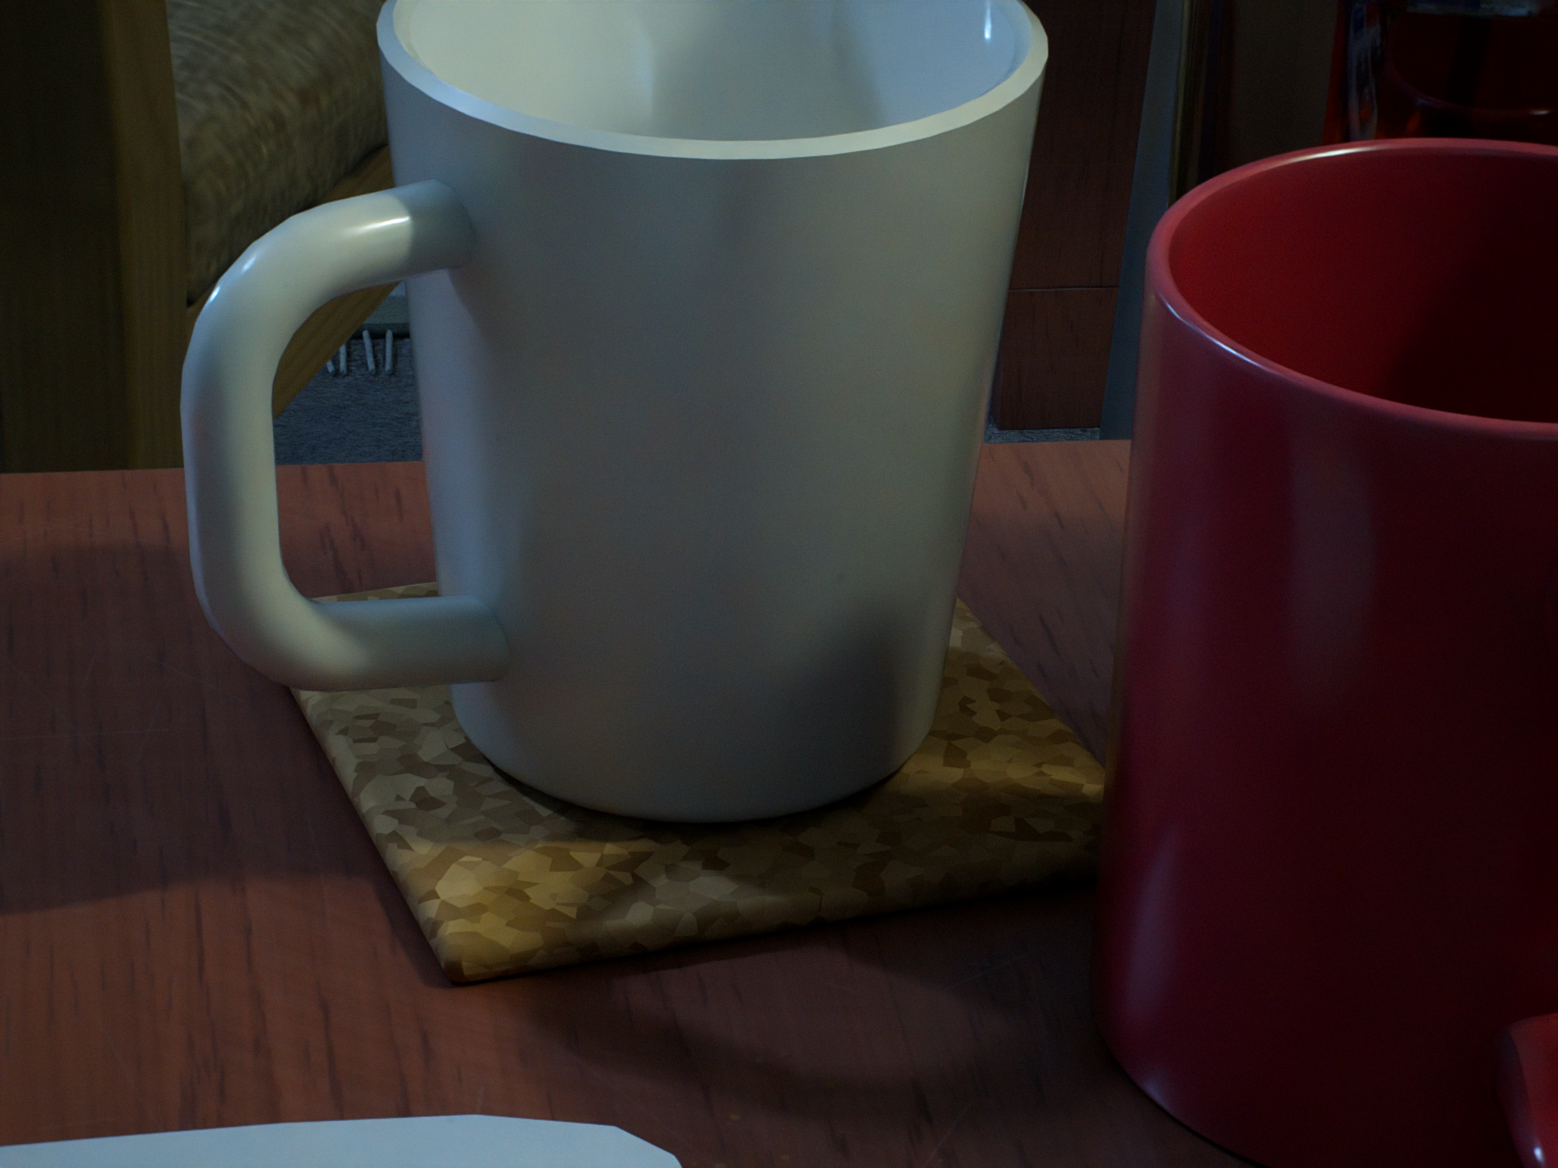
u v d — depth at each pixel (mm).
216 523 536
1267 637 495
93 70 1032
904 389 550
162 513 660
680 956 560
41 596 637
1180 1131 530
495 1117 480
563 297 537
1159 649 512
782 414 543
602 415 544
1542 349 552
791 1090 535
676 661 560
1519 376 554
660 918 558
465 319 549
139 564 646
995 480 680
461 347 552
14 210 1060
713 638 559
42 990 548
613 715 566
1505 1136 513
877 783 589
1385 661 488
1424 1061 509
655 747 568
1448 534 480
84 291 1066
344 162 1175
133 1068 534
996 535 664
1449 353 554
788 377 540
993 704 608
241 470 533
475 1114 528
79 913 563
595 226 530
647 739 567
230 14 1155
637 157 524
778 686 564
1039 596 647
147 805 587
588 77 595
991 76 572
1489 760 491
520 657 569
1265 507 490
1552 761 491
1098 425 2100
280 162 1137
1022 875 573
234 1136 475
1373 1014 508
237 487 534
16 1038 538
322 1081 533
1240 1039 518
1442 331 553
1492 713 488
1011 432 2094
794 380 541
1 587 639
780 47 597
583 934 555
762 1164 521
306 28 1168
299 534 656
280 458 2043
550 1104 530
